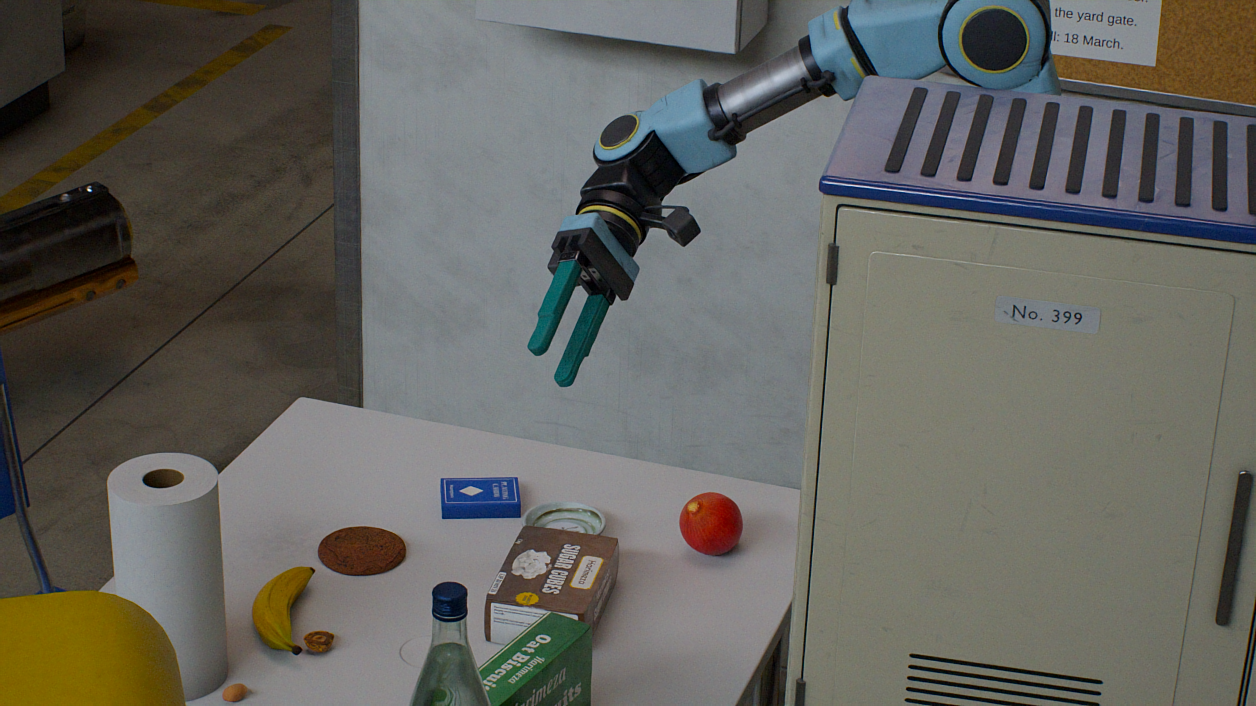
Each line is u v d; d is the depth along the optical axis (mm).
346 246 3595
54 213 4531
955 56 2183
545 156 3437
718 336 3460
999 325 1882
